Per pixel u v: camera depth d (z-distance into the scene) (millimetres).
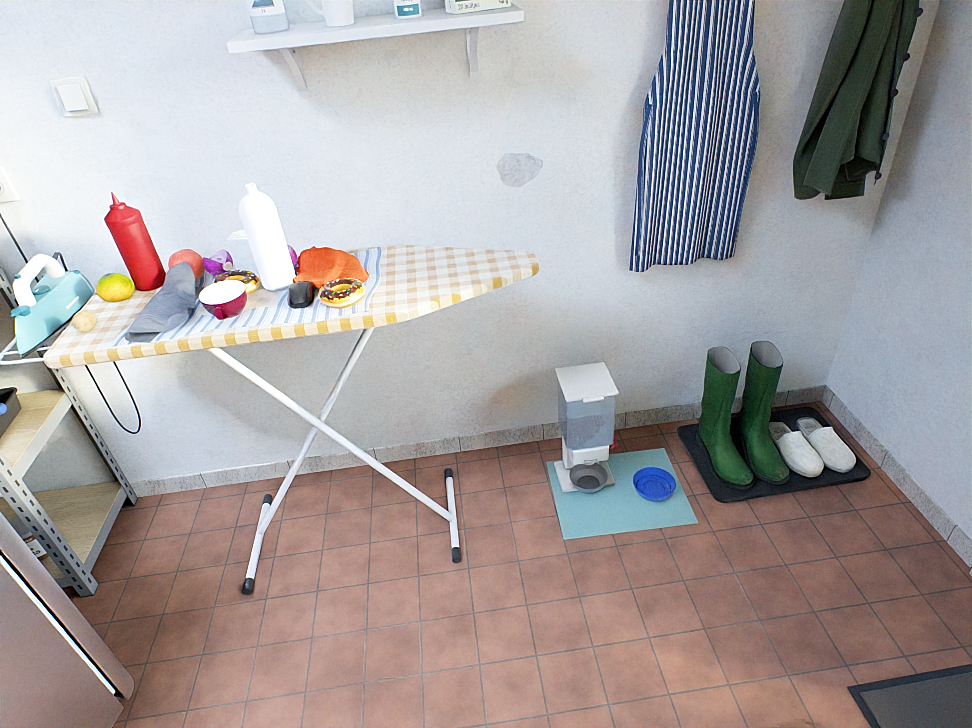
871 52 1489
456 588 1816
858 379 2118
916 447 1888
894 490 1974
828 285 2055
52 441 2052
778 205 1867
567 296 1963
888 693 1480
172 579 1924
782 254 1967
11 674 1259
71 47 1430
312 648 1700
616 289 1970
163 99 1513
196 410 2048
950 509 1786
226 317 1384
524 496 2080
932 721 1424
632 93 1633
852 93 1539
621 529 1935
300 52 1489
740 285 2015
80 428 2036
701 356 2165
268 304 1450
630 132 1691
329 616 1776
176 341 1354
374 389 2083
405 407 2142
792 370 2251
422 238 1796
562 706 1523
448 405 2159
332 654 1682
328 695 1592
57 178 1588
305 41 1302
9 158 1548
